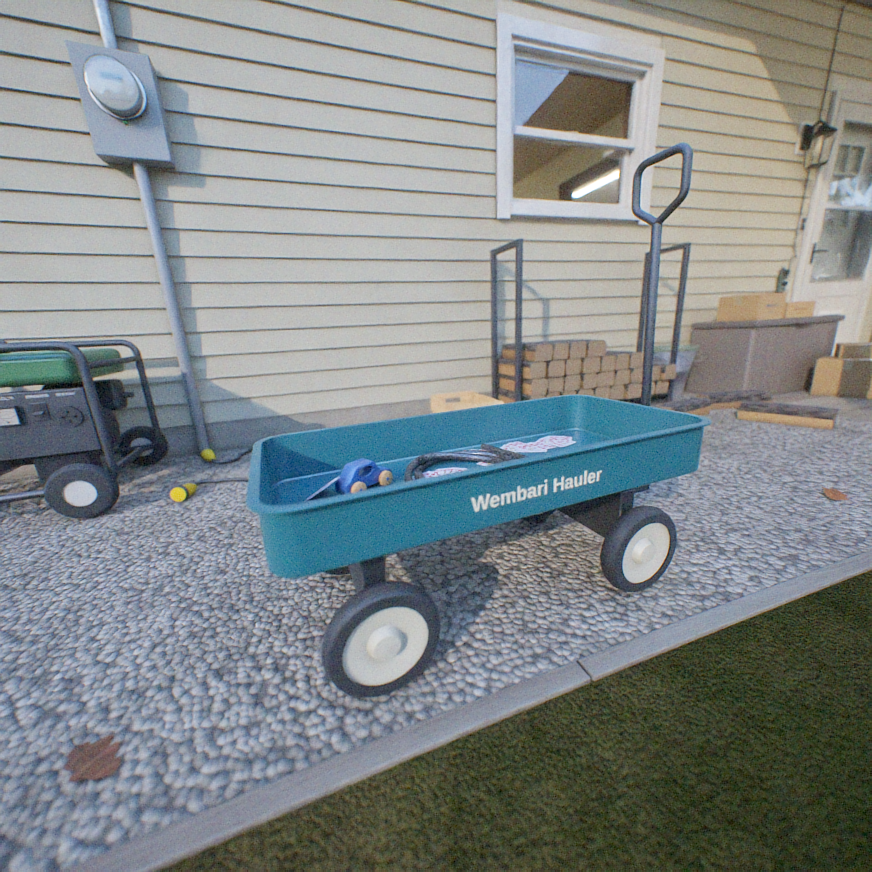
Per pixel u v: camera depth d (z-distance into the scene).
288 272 1.992
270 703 0.644
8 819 0.514
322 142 1.916
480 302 2.393
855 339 3.741
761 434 1.907
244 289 1.946
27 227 1.638
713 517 1.157
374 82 1.939
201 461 1.917
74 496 1.316
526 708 0.616
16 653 0.783
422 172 2.106
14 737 0.618
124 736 0.606
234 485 1.587
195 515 1.336
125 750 0.586
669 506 1.235
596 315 2.709
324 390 2.195
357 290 2.128
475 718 0.597
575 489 0.697
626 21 2.292
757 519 1.135
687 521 1.141
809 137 2.955
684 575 0.907
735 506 1.216
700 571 0.918
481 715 0.601
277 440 0.852
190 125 1.735
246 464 1.839
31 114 1.567
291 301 2.024
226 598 0.905
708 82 2.574
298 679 0.684
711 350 2.820
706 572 0.914
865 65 3.005
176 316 1.827
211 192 1.811
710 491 1.326
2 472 1.396
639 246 2.696
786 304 2.804
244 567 1.021
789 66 2.772
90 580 1.004
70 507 1.315
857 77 3.010
